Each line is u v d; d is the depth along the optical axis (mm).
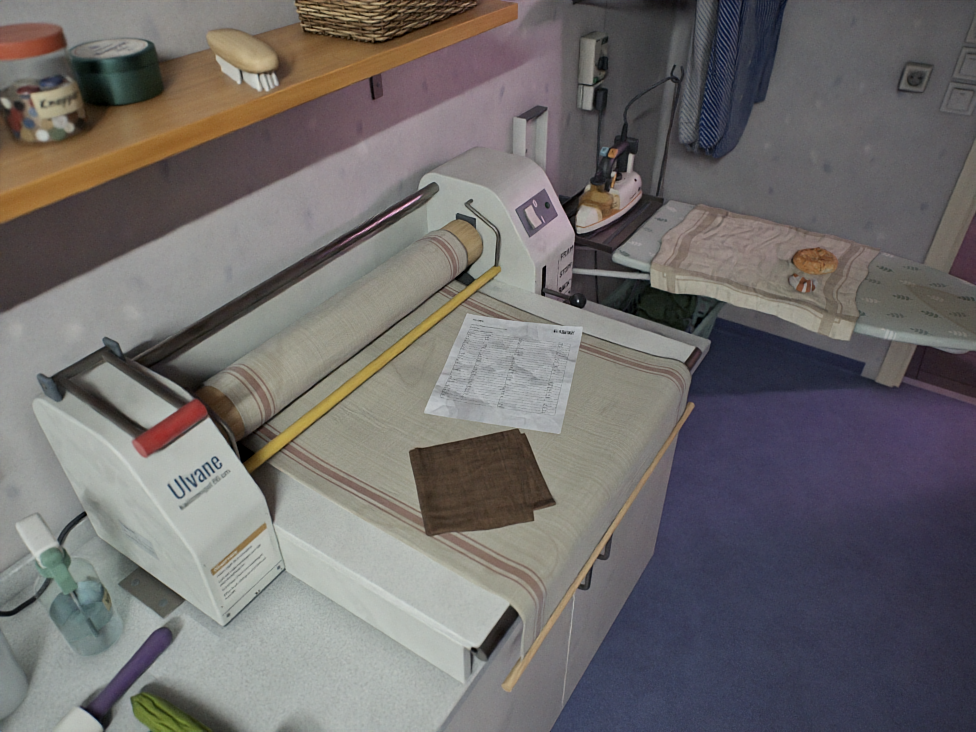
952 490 2204
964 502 2166
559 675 1444
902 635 1827
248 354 1086
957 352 1436
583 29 1867
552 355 1259
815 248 1579
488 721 1127
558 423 1122
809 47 2186
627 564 1654
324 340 1120
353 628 967
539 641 950
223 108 800
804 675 1747
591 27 1900
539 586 899
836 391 2573
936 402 2521
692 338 1473
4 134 745
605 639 1827
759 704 1693
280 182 1185
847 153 2280
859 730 1644
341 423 1123
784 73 2261
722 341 2815
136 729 865
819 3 2113
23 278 891
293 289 1219
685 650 1802
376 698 891
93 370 929
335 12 996
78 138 733
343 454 1074
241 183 1120
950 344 1364
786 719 1665
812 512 2142
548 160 1946
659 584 1953
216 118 788
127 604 999
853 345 2597
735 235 1685
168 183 1014
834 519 2121
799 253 1560
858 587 1939
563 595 994
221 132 799
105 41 835
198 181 1054
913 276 1538
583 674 1755
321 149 1237
